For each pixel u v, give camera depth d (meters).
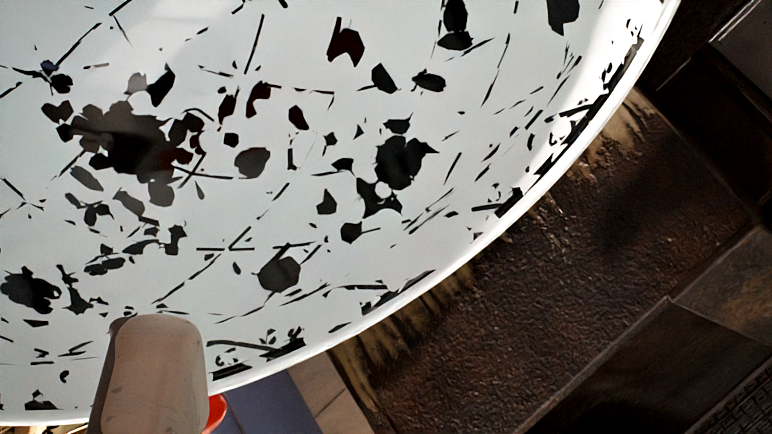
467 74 0.484
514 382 0.655
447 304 0.689
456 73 0.486
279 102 0.501
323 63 0.500
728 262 0.613
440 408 0.676
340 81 0.500
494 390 0.661
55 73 0.472
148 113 0.490
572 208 0.660
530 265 0.666
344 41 0.498
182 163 0.492
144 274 0.472
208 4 0.492
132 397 0.165
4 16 0.455
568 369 0.640
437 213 0.484
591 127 0.456
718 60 0.728
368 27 0.496
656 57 0.693
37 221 0.459
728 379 0.901
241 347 0.467
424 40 0.490
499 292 0.673
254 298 0.479
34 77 0.467
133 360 0.172
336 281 0.483
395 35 0.494
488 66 0.480
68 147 0.474
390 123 0.496
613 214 0.646
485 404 0.662
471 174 0.482
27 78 0.466
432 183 0.487
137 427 0.159
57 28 0.469
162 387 0.168
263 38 0.499
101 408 0.164
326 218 0.493
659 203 0.634
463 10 0.481
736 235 0.606
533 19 0.467
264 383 2.317
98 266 0.465
